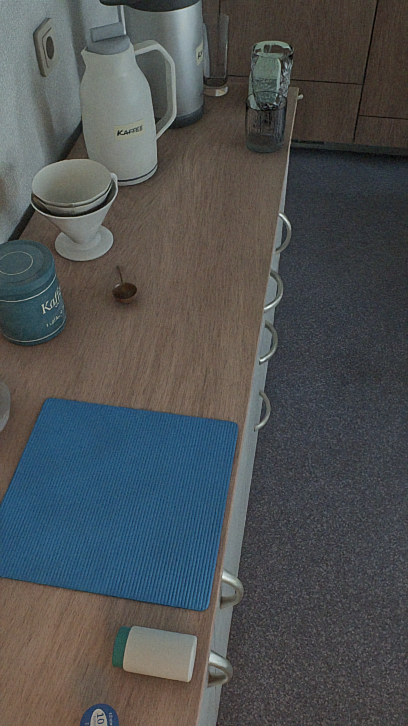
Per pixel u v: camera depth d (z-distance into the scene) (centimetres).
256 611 153.2
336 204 263.2
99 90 107.1
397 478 177.0
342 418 190.9
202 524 73.8
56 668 63.8
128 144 113.4
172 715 60.8
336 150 289.8
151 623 66.6
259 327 95.2
